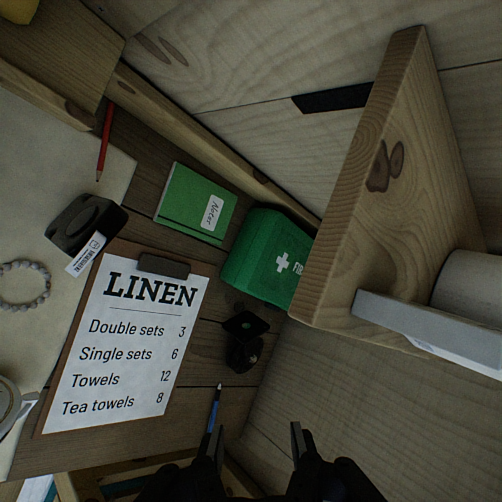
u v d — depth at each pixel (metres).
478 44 0.183
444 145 0.250
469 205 0.348
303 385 0.747
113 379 0.521
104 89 0.286
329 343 0.737
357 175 0.180
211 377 0.688
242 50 0.265
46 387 0.457
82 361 0.478
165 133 0.474
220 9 0.231
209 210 0.574
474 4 0.163
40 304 0.426
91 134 0.424
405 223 0.229
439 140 0.240
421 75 0.194
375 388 0.644
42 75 0.253
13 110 0.363
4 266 0.383
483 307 0.284
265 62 0.268
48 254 0.419
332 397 0.694
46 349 0.443
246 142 0.446
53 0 0.248
